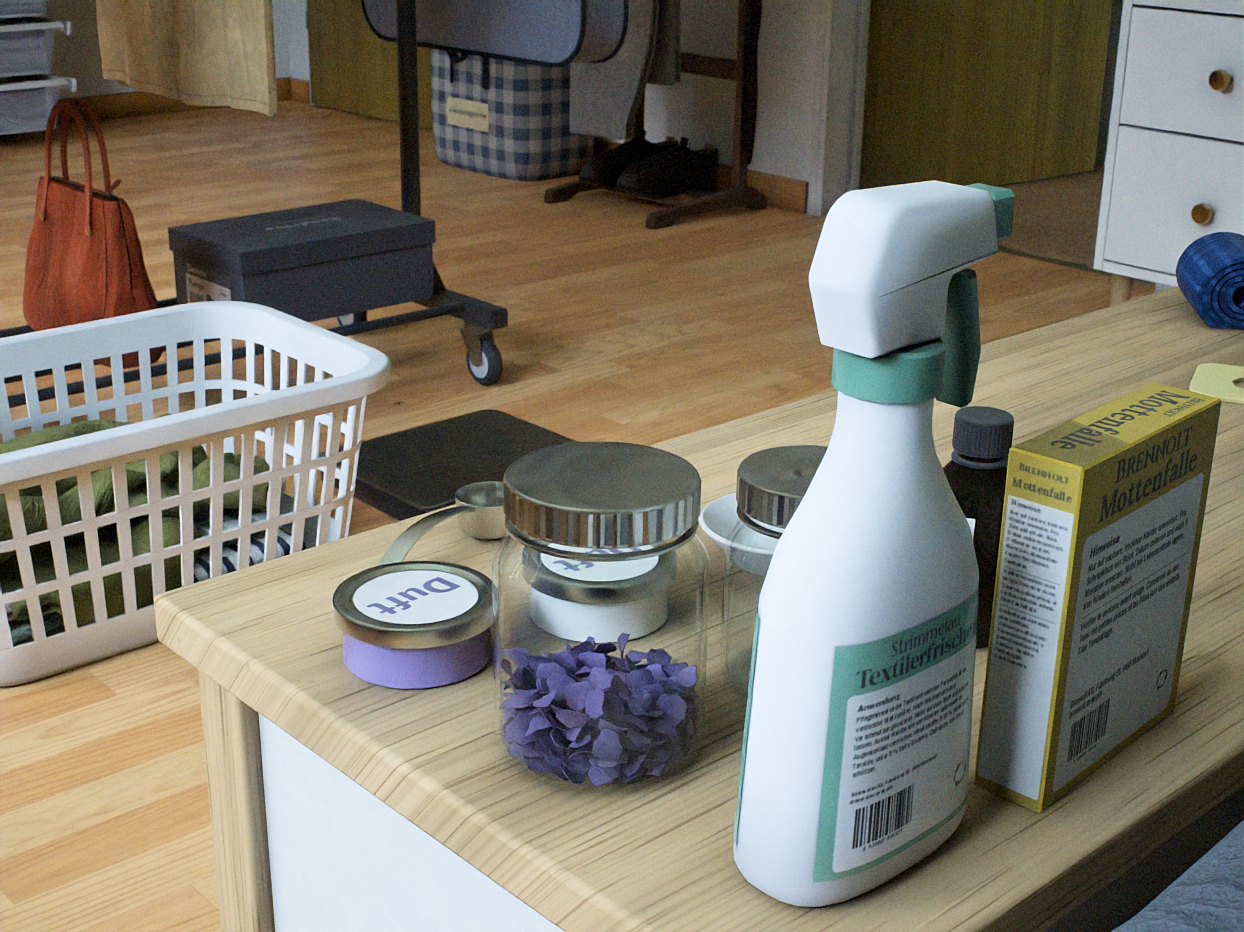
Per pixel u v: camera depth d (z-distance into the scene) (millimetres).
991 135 4080
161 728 1571
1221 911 466
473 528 847
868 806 550
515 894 604
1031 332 1240
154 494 1656
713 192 3859
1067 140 4274
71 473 1581
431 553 837
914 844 575
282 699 708
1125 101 2662
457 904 681
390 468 2120
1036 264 3399
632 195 3799
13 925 1279
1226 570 833
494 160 4144
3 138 4613
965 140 4025
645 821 611
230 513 1880
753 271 3295
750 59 3675
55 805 1441
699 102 3999
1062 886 590
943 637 553
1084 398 1092
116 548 1783
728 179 3970
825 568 525
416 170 2587
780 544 541
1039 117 4176
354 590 727
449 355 2723
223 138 4650
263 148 4507
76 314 2209
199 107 5131
